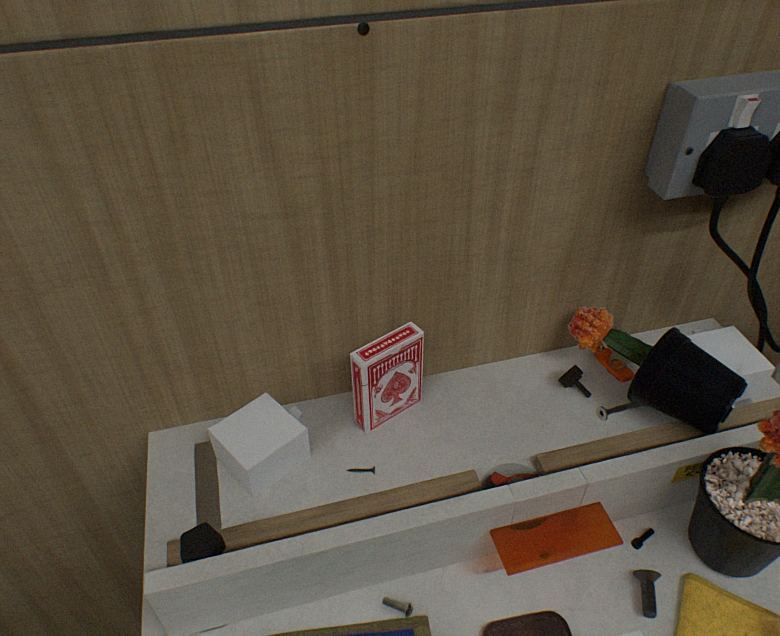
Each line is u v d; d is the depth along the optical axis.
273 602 0.445
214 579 0.405
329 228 0.490
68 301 0.470
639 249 0.596
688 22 0.458
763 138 0.466
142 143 0.410
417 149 0.466
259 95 0.410
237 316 0.521
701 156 0.486
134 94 0.389
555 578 0.474
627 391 0.615
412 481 0.538
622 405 0.591
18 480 0.575
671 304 0.663
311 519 0.498
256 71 0.400
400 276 0.540
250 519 0.512
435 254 0.534
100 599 0.734
